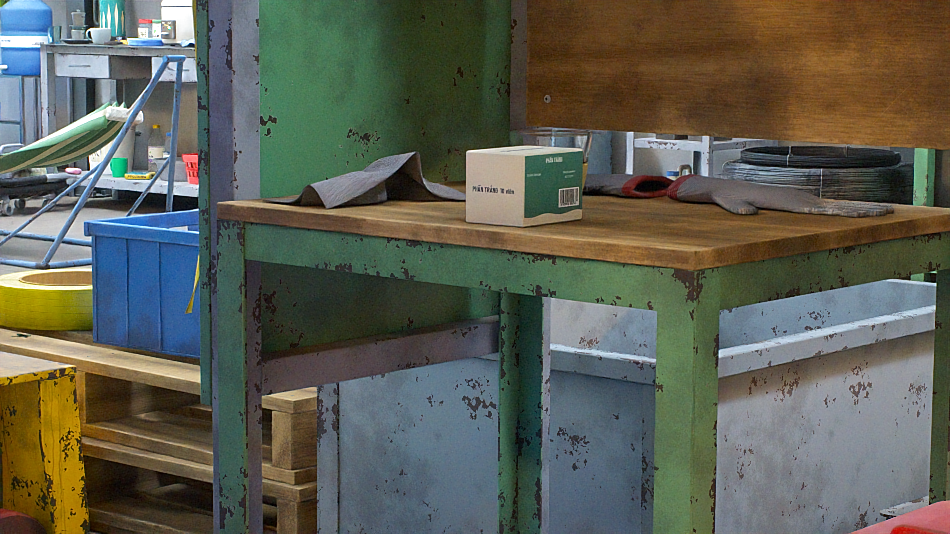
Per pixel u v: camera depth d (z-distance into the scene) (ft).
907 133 7.296
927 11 7.201
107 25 34.259
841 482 10.045
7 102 35.824
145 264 11.898
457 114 8.354
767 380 9.475
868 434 10.197
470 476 9.721
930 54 7.209
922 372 10.546
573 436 9.283
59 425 11.179
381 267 6.742
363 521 10.225
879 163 23.142
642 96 8.048
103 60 32.638
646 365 8.851
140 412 11.994
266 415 12.349
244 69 7.293
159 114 34.444
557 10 8.289
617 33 8.101
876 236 6.634
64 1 35.843
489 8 8.442
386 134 8.056
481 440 9.654
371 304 8.078
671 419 5.999
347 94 7.878
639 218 6.763
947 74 7.172
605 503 9.196
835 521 10.035
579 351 9.112
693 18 7.856
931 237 6.931
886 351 10.257
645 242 6.082
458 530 9.804
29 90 36.147
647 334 12.335
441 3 8.225
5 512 11.154
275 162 7.630
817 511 9.903
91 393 11.721
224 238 7.214
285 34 7.611
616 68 8.120
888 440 10.349
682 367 5.956
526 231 6.357
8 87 35.812
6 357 11.470
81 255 27.294
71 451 11.255
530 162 6.450
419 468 9.937
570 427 9.290
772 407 9.526
